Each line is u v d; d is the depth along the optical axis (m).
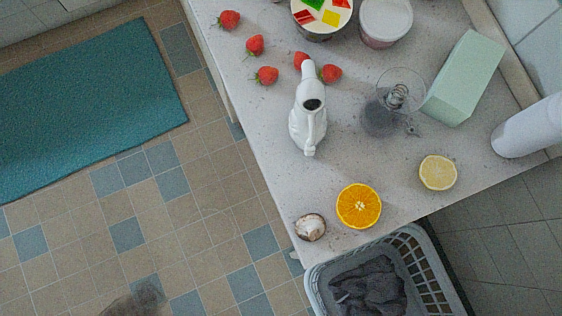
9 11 1.527
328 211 0.751
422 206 0.755
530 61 0.758
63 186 1.582
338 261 1.497
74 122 1.626
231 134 1.630
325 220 0.748
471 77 0.722
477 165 0.770
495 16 0.794
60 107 1.636
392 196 0.757
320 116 0.696
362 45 0.812
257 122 0.780
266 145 0.772
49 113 1.631
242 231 1.560
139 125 1.626
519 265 1.055
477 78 0.722
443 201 0.757
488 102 0.794
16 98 1.640
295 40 0.812
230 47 0.807
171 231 1.557
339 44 0.811
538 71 0.749
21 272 1.522
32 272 1.522
